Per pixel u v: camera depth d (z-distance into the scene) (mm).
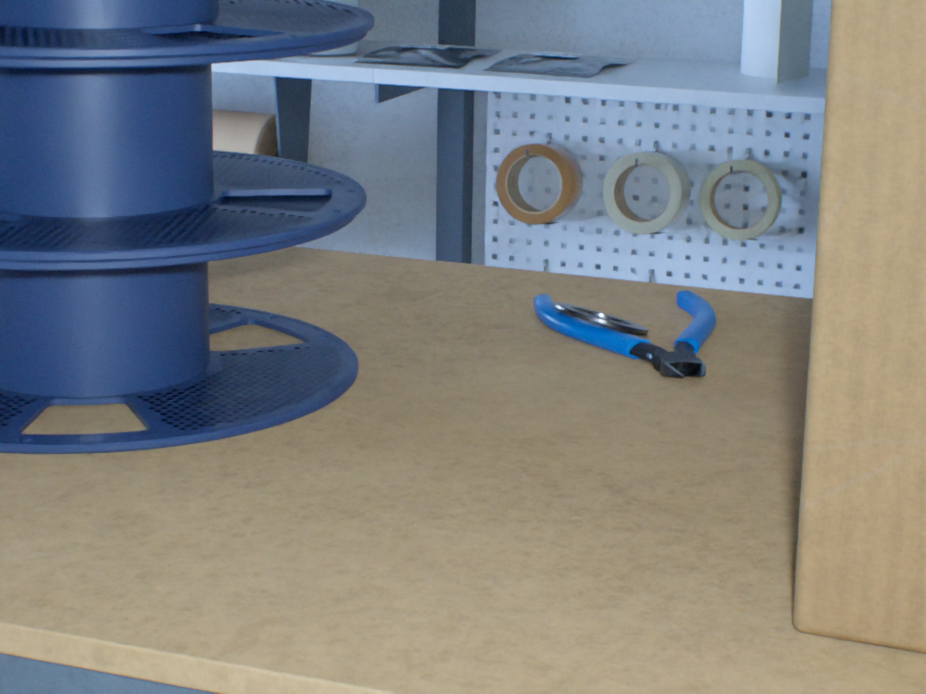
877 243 499
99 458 663
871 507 515
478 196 2833
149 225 690
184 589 556
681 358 766
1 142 702
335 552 584
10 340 719
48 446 665
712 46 2664
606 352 798
